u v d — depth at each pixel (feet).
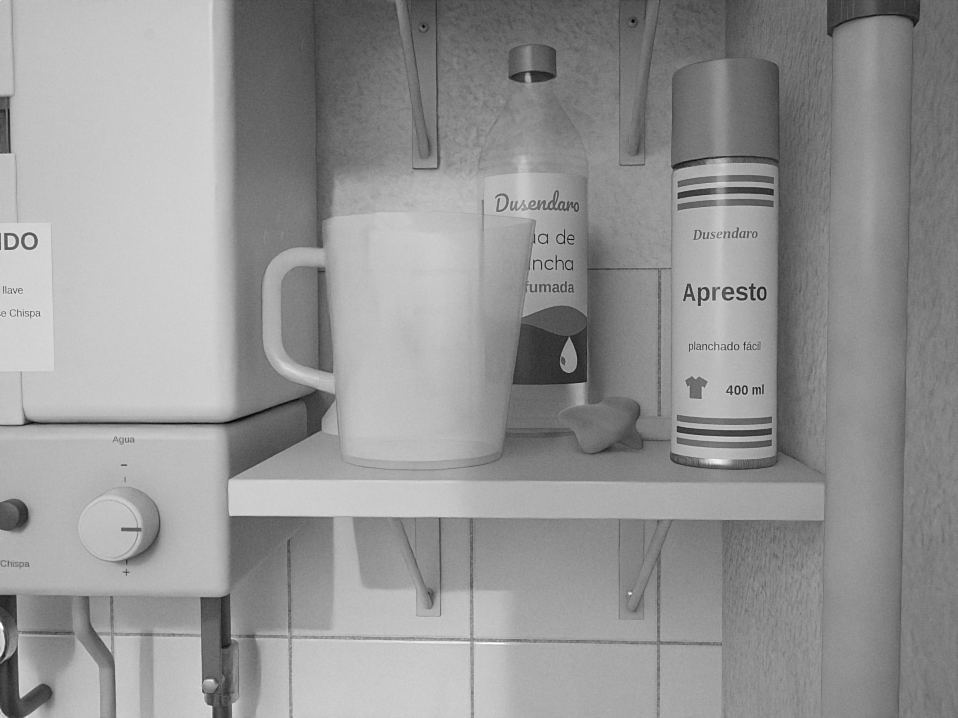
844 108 0.911
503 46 2.356
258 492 1.504
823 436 1.553
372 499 1.493
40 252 1.707
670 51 2.331
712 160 1.566
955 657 1.073
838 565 0.928
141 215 1.694
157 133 1.686
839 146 0.918
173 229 1.692
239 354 1.730
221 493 1.698
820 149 1.565
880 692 0.914
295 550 2.445
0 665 2.311
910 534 1.199
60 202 1.703
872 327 0.900
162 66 1.680
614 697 2.408
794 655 1.728
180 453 1.695
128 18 1.681
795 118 1.711
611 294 2.365
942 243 1.103
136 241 1.697
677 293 1.629
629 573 2.376
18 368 1.719
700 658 2.390
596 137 2.351
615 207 2.356
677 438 1.638
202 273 1.692
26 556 1.722
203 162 1.683
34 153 1.702
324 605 2.446
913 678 1.191
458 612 2.425
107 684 2.263
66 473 1.710
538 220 1.965
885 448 0.904
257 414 1.939
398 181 2.387
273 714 2.467
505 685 2.425
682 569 2.383
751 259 1.561
